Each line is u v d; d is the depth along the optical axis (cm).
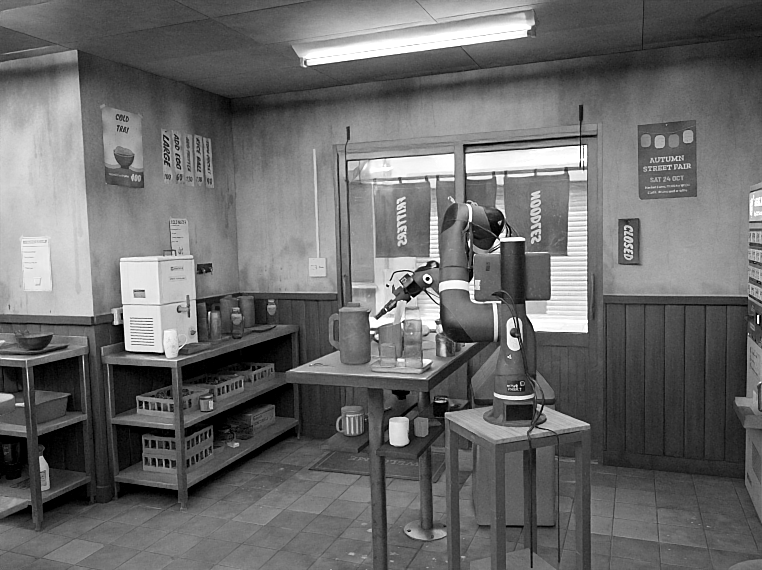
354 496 354.2
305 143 445.1
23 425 328.2
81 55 338.5
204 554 293.5
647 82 366.0
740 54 348.7
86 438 349.5
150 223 386.9
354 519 326.0
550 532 305.8
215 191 446.6
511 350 214.6
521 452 307.7
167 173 400.3
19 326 366.5
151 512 340.5
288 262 457.3
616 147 374.5
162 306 347.7
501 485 201.0
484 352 419.7
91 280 345.1
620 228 375.2
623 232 374.6
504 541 202.7
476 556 285.1
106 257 354.9
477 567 226.7
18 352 325.1
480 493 310.8
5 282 367.7
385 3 281.3
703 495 343.3
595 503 336.8
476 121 402.1
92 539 311.4
